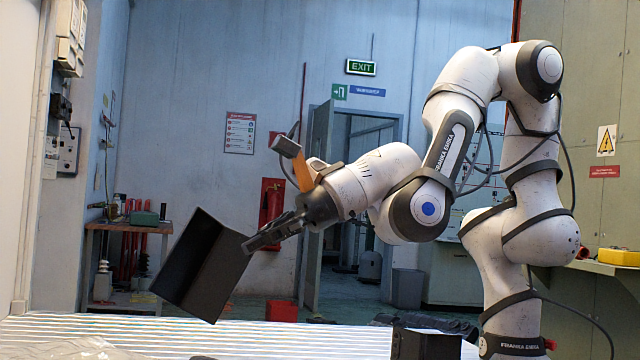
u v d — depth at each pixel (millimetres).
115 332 1855
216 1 7987
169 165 7869
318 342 1942
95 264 6397
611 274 2431
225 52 8001
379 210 1306
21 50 1844
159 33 7860
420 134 8447
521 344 1419
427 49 8474
